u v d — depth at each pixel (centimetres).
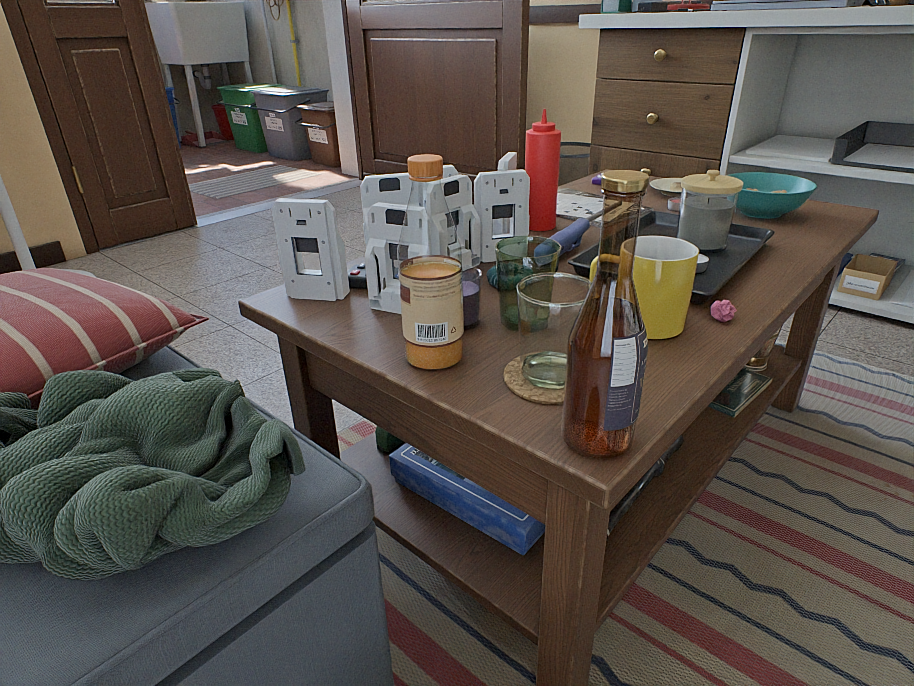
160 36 380.7
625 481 48.6
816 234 96.9
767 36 164.9
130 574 43.8
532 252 92.4
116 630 40.1
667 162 183.3
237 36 392.7
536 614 70.0
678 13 163.7
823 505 102.0
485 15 227.0
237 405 50.6
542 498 58.5
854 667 77.2
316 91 351.2
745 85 163.9
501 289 79.9
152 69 218.0
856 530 97.1
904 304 160.9
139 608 41.5
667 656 78.8
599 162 198.5
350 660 58.0
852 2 144.8
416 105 264.6
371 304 75.8
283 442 45.4
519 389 57.9
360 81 278.1
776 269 84.4
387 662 63.3
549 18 235.3
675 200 111.3
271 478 46.5
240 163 355.5
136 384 49.6
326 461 54.9
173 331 68.1
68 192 210.2
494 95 238.7
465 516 81.6
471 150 255.7
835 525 98.1
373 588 57.2
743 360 66.1
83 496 37.8
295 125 349.4
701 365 62.1
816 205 111.0
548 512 56.7
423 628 83.0
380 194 83.9
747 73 162.3
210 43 381.8
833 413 124.9
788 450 114.8
